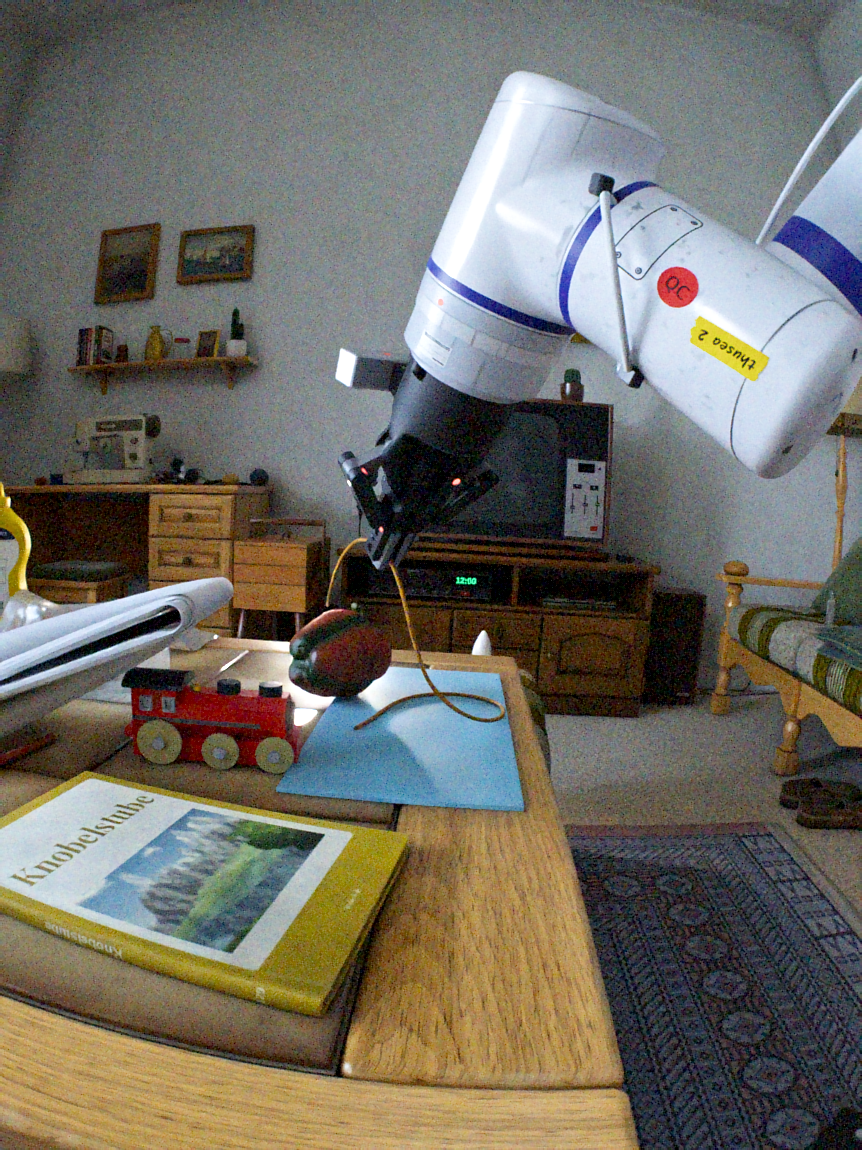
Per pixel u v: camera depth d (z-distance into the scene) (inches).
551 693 96.64
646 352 11.93
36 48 110.95
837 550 96.02
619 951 41.92
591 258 11.86
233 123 109.22
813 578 106.58
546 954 10.38
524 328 14.65
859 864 49.30
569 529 93.60
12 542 32.28
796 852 53.33
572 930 11.04
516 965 10.12
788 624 74.56
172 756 18.02
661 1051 31.36
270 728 18.00
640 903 47.88
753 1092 26.40
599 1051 7.89
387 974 9.95
